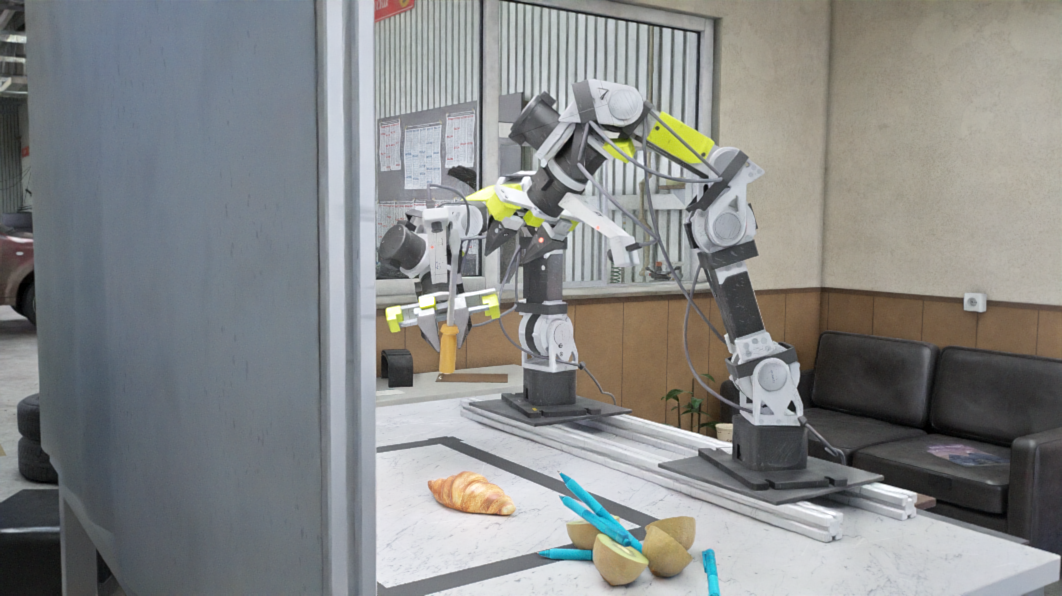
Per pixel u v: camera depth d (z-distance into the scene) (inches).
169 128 29.97
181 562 31.15
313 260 20.45
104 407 41.81
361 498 21.37
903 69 163.46
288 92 21.25
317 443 20.72
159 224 31.33
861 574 38.05
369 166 20.83
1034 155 145.62
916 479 131.00
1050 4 142.69
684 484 49.05
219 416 25.47
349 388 21.26
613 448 53.71
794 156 172.71
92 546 58.01
